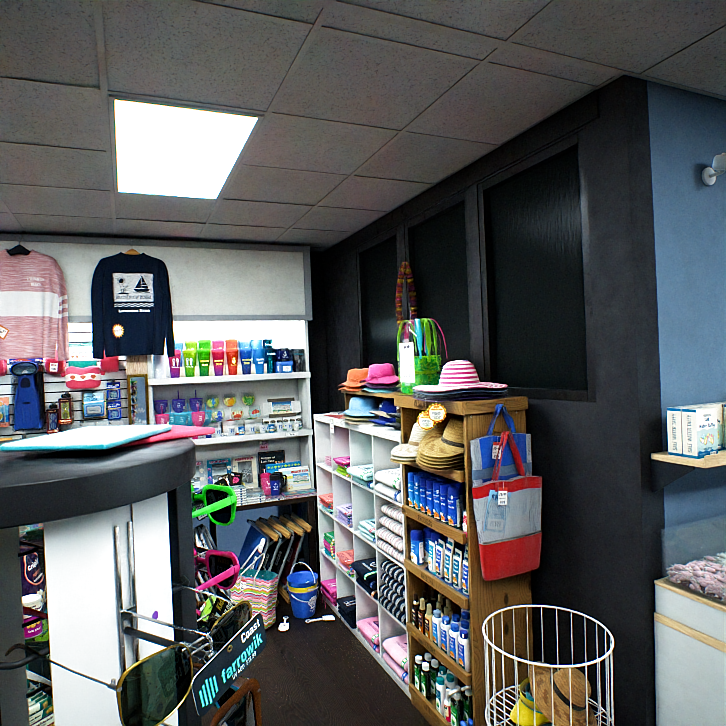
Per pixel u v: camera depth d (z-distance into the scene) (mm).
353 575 3625
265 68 1883
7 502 367
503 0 1562
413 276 3585
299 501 4358
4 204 3228
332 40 1731
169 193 3164
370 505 3600
